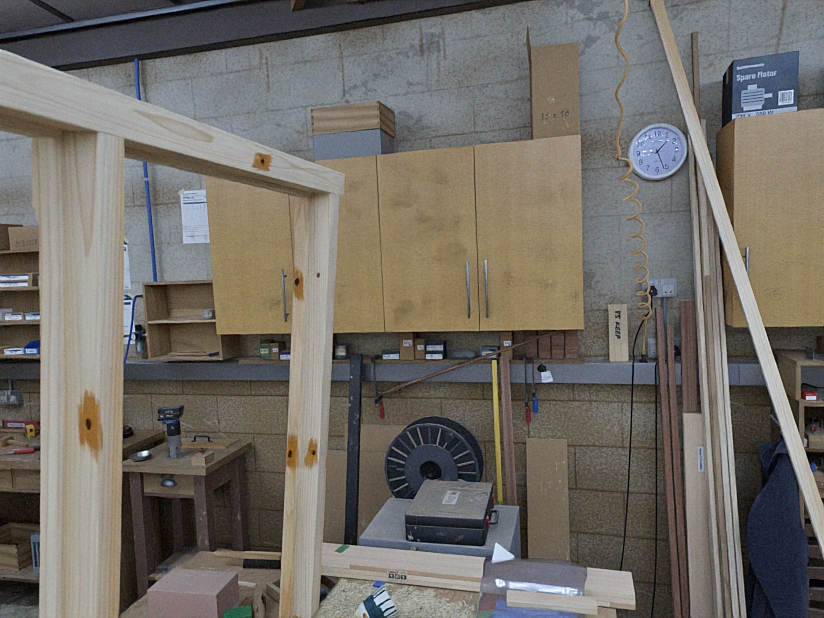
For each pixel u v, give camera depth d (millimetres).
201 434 3580
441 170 2727
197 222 3444
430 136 3046
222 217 3044
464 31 2953
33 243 3508
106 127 798
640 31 2750
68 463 853
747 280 2349
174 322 3335
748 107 2442
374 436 3266
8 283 3621
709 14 2673
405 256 2812
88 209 803
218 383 3516
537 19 2860
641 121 2784
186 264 3494
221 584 2170
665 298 2809
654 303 2844
